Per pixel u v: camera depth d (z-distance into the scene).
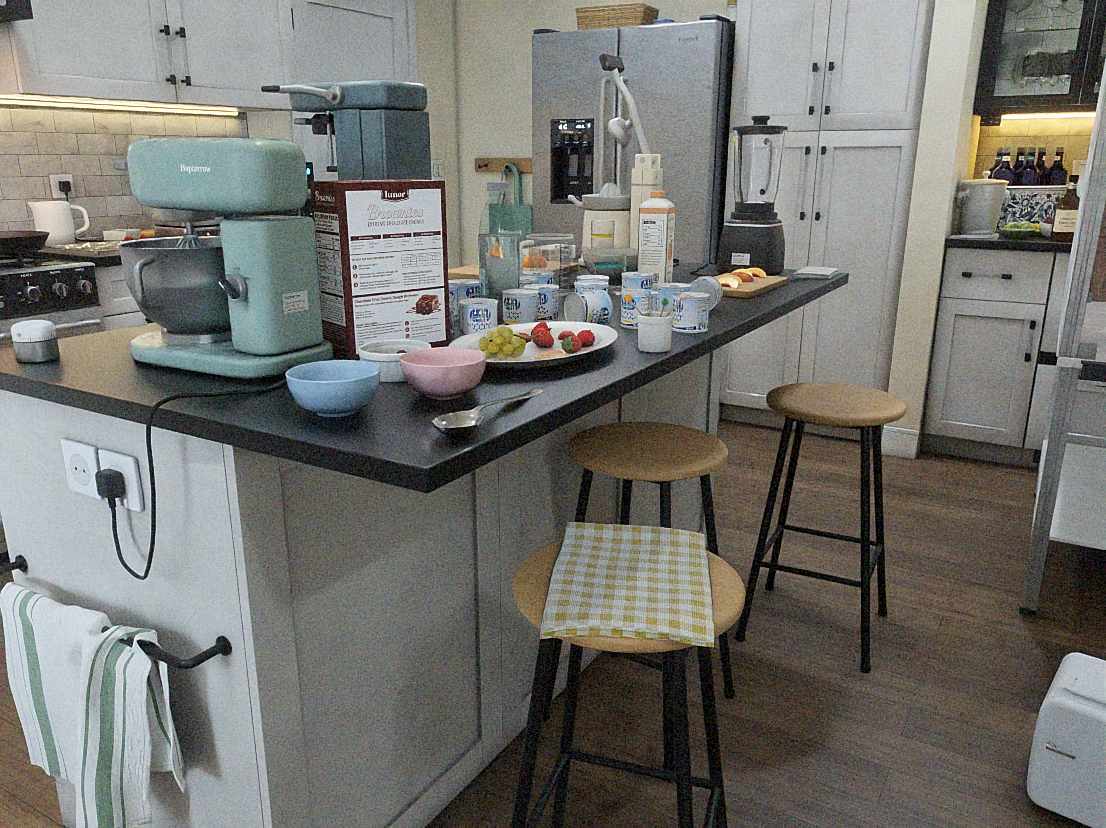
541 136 4.180
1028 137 3.807
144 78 3.201
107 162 3.476
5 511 1.527
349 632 1.429
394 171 1.568
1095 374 2.214
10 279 2.626
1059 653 2.292
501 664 1.851
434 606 1.623
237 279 1.274
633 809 1.742
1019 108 3.525
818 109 3.649
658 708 2.057
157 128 3.635
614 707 2.060
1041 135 3.781
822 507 3.226
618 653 1.876
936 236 3.492
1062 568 2.760
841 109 3.610
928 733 1.974
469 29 5.104
